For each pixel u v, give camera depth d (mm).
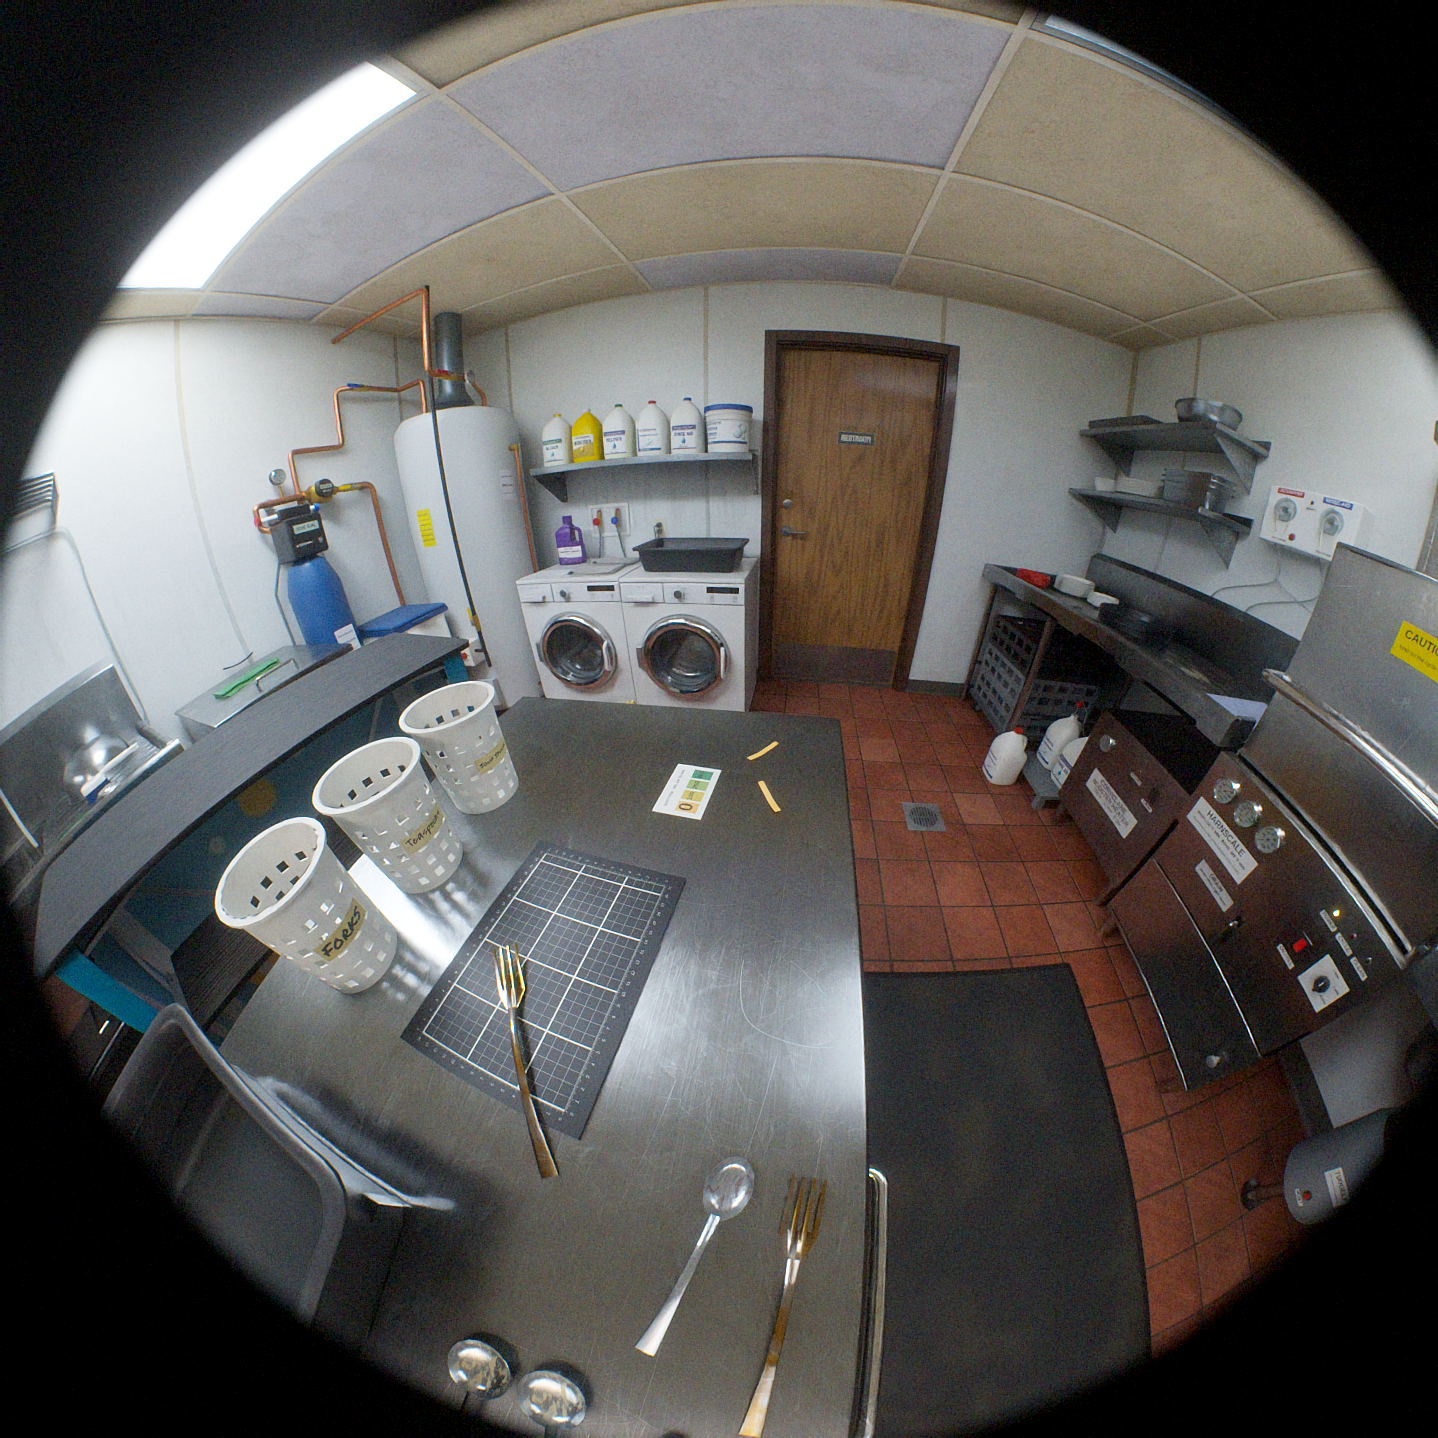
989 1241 386
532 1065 210
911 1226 459
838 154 516
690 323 1532
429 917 301
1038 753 1792
